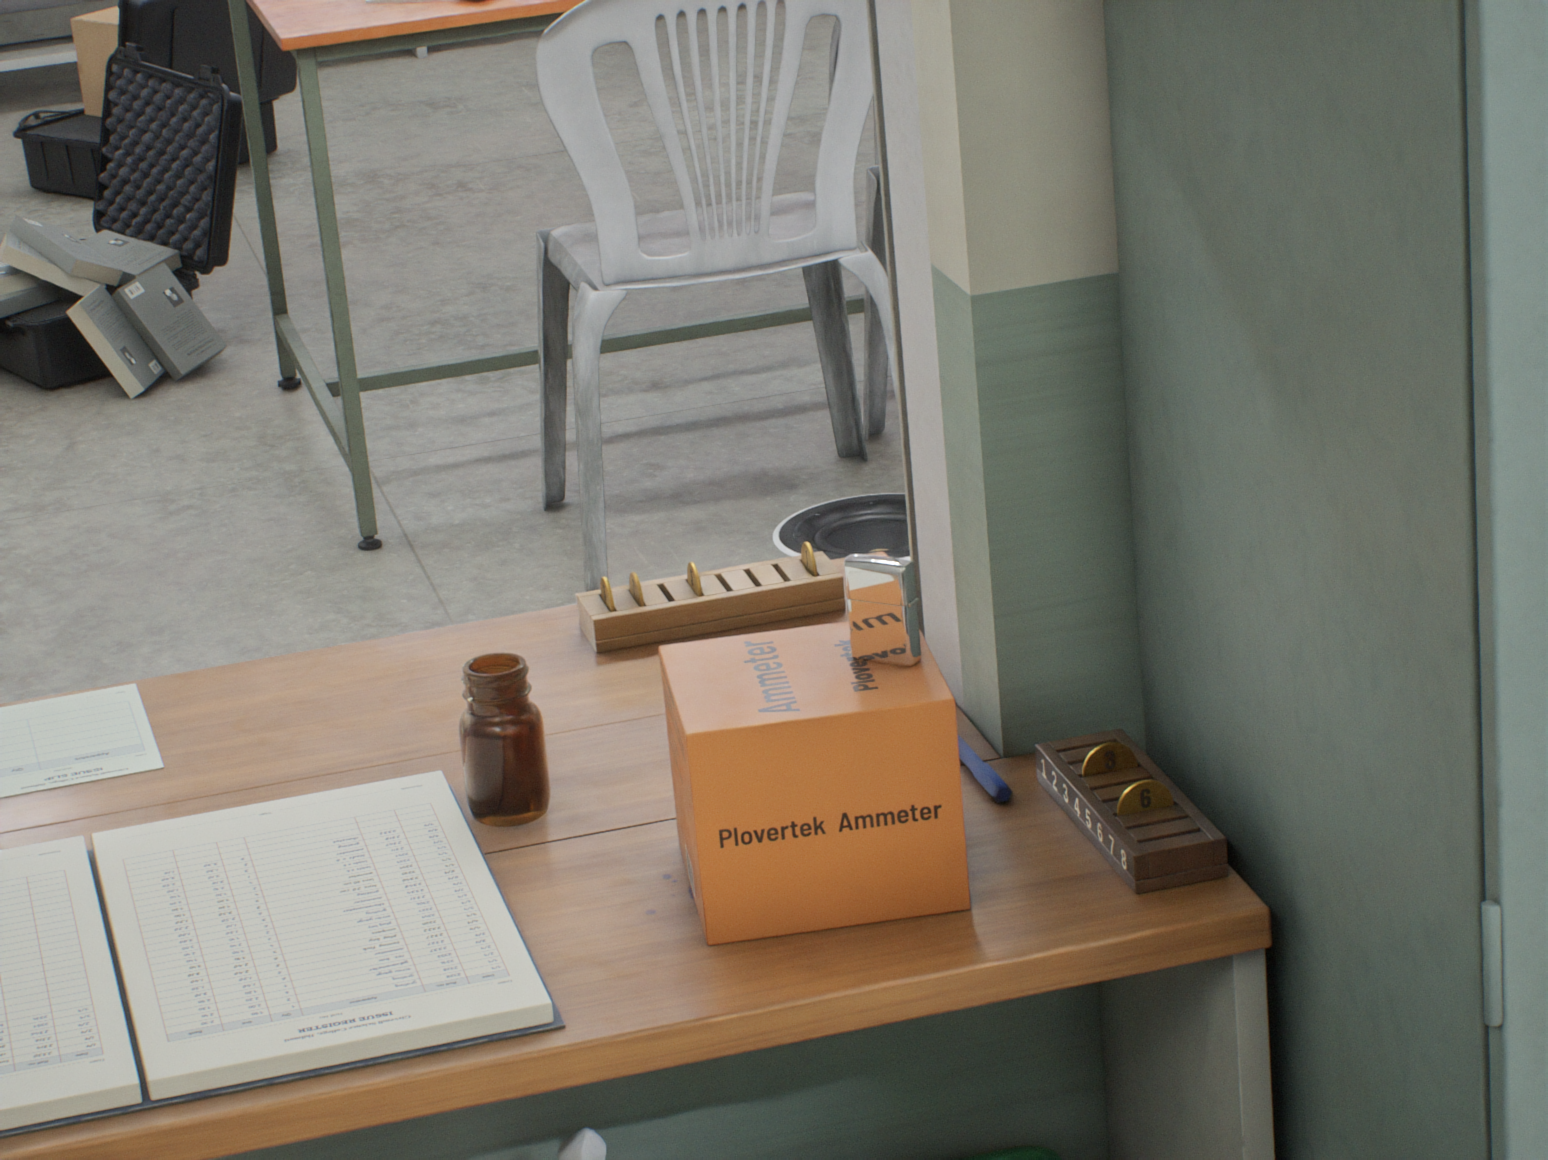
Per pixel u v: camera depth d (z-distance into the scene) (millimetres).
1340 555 1818
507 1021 1894
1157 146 1977
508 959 1947
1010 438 2111
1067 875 2015
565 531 5470
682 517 5482
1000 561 2133
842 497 5503
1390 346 1711
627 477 5674
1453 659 1701
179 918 2030
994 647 2152
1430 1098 1823
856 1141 2230
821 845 1962
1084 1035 2246
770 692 1974
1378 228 1701
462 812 2160
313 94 5238
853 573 1987
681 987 1930
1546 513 1643
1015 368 2098
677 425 5890
